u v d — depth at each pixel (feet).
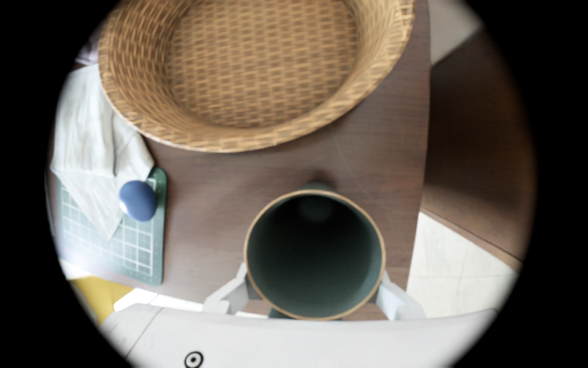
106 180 0.914
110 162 0.864
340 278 0.459
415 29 0.711
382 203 0.788
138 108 0.619
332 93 0.754
